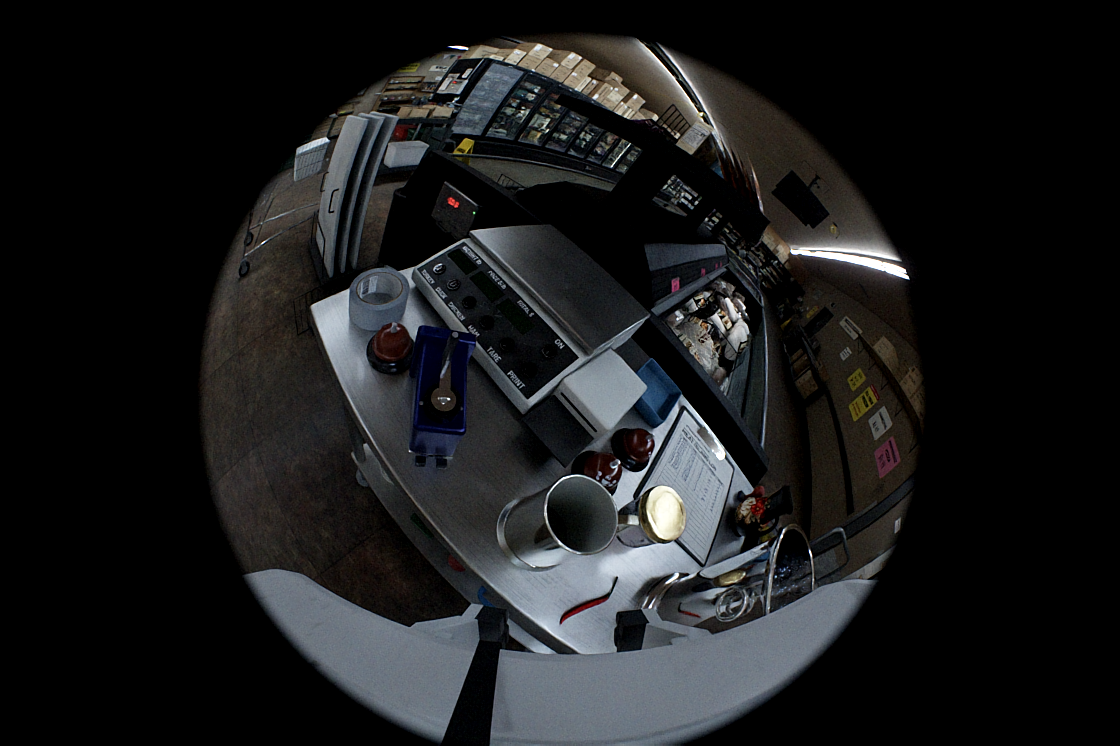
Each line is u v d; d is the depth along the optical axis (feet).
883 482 5.178
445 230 3.487
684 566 1.534
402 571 2.930
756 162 12.397
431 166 3.080
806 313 26.960
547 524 0.909
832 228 8.284
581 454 1.604
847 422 10.125
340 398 3.615
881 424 6.989
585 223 2.670
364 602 2.383
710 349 5.129
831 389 13.587
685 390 2.668
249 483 2.055
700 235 5.246
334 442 3.275
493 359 1.492
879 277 6.596
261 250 3.398
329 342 1.195
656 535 1.226
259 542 1.755
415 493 1.109
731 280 8.327
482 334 1.518
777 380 15.028
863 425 8.533
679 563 1.531
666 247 2.978
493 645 0.183
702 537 1.701
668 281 3.013
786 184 6.969
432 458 1.227
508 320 1.569
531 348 1.548
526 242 1.871
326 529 2.625
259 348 2.931
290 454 2.757
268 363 2.992
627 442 1.713
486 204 2.947
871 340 9.473
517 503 1.226
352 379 1.190
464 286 1.580
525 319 1.588
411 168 7.169
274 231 3.803
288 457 2.716
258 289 3.174
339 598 0.182
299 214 4.524
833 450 10.124
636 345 2.471
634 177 2.329
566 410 1.557
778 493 1.663
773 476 8.734
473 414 1.442
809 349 17.019
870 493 5.726
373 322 1.324
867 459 7.039
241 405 2.379
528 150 14.146
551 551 0.956
